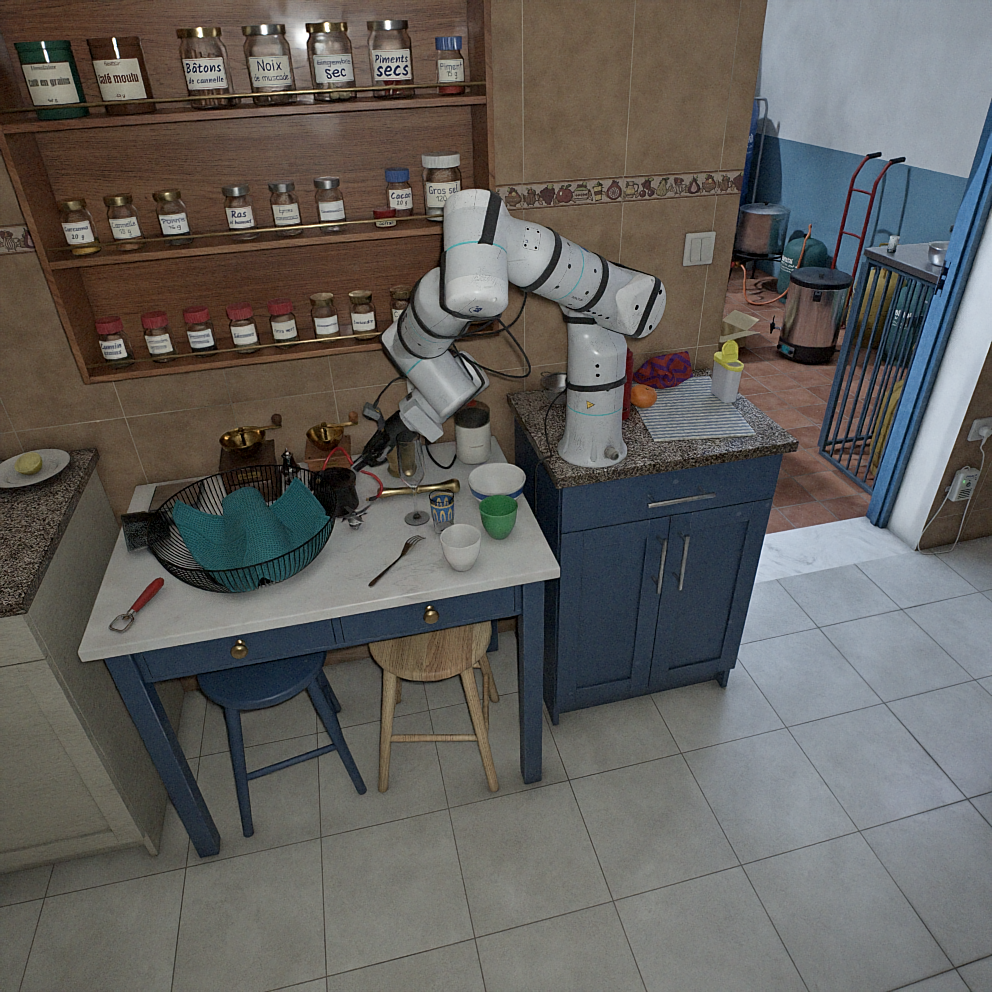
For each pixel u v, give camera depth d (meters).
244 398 1.729
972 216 2.154
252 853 1.736
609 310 1.302
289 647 1.451
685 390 1.869
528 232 1.128
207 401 1.711
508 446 1.984
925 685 2.121
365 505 1.673
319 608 1.375
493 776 1.843
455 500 1.681
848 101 4.545
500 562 1.481
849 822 1.761
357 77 1.421
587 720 2.054
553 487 1.641
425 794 1.865
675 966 1.498
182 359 1.524
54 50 1.192
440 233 1.476
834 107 4.678
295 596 1.406
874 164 4.418
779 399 3.779
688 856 1.703
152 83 1.343
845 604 2.432
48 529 1.413
